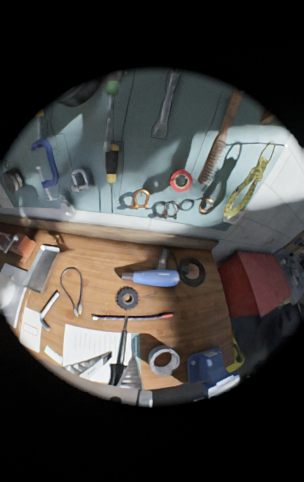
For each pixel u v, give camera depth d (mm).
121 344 103
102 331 270
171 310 375
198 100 117
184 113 148
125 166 261
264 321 983
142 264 494
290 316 949
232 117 108
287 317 950
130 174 281
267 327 896
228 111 101
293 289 513
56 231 490
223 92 84
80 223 466
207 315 372
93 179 282
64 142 173
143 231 515
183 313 371
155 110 146
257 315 1073
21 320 160
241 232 531
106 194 329
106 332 271
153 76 75
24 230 422
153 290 421
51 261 373
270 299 407
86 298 334
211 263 574
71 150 197
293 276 623
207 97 106
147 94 114
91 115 137
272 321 958
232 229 513
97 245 507
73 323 255
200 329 328
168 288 438
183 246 599
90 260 445
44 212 397
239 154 206
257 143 163
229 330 323
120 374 59
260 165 175
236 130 155
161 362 228
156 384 162
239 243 624
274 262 668
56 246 437
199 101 118
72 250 451
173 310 376
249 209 397
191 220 427
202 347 274
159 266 456
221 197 332
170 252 546
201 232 535
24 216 396
